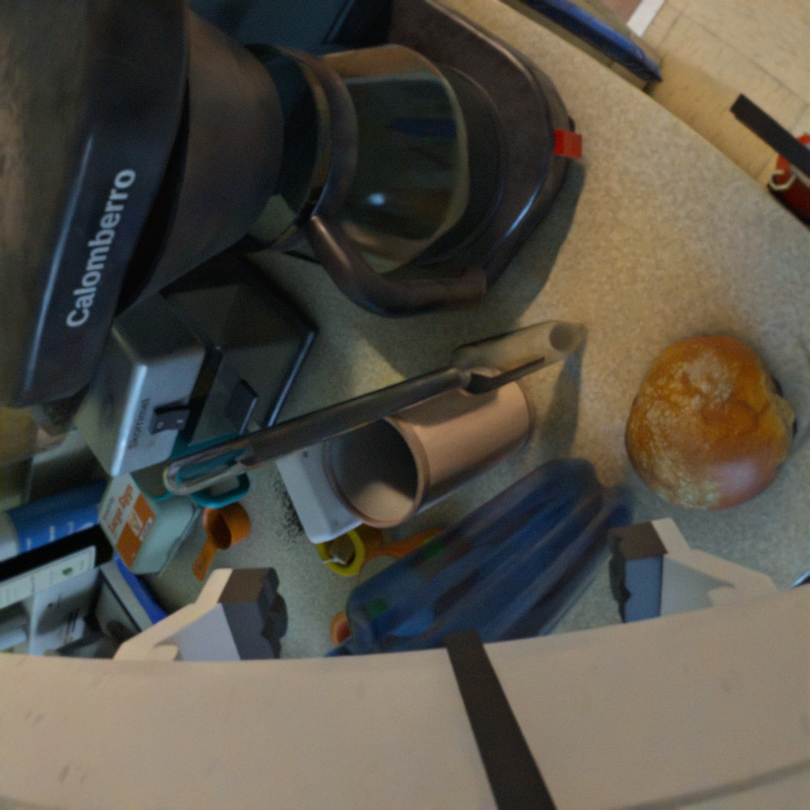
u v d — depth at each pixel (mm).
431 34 384
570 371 431
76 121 162
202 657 135
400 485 417
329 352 550
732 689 79
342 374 547
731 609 96
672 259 374
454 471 373
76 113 161
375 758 81
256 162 244
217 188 225
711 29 1041
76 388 245
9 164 193
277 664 104
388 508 391
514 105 366
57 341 214
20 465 755
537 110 359
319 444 395
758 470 325
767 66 999
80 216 181
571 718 82
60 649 891
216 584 148
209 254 263
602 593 451
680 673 85
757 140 1056
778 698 75
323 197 290
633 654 92
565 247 414
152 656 121
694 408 329
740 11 994
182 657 130
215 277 535
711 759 69
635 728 78
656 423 346
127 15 156
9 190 195
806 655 81
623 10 1132
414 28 390
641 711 80
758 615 92
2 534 691
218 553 713
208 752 85
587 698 85
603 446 429
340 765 81
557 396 441
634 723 79
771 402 323
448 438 369
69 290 201
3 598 731
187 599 780
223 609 141
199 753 85
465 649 99
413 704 91
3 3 184
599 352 417
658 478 352
